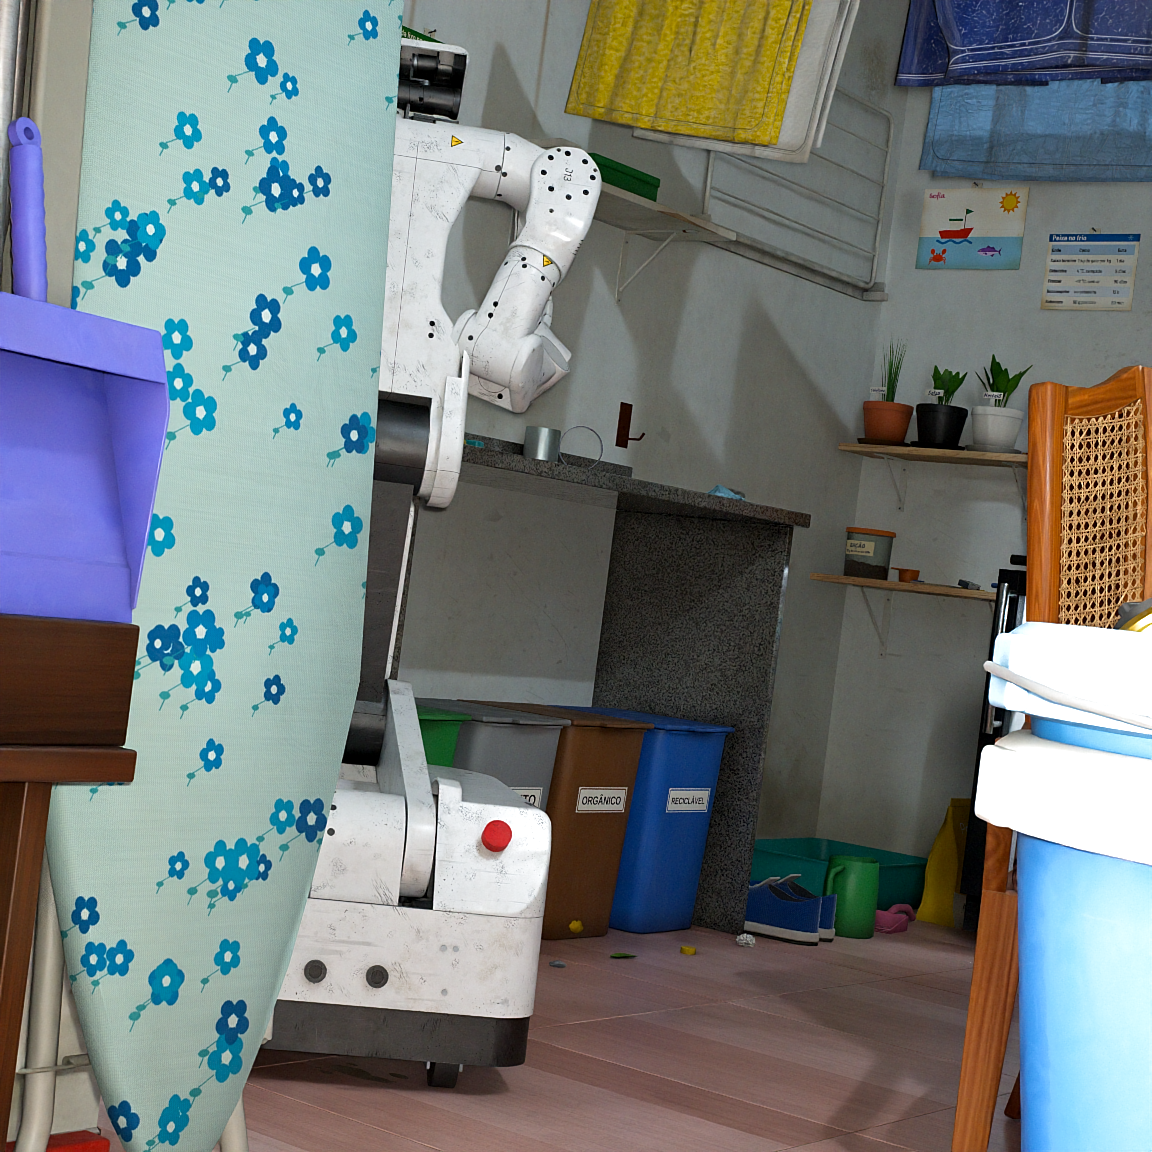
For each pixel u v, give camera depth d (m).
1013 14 3.292
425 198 3.132
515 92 4.365
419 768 2.922
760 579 4.520
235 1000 1.802
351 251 1.907
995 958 2.523
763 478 5.234
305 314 1.862
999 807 0.715
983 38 3.316
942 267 5.498
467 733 3.867
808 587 5.447
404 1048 2.758
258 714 1.821
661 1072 3.080
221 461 1.784
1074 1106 0.695
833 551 5.528
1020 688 0.715
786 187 5.195
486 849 2.817
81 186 1.669
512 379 3.109
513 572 4.503
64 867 1.670
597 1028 3.336
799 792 5.505
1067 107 3.668
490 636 4.462
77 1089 2.140
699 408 4.989
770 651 4.490
